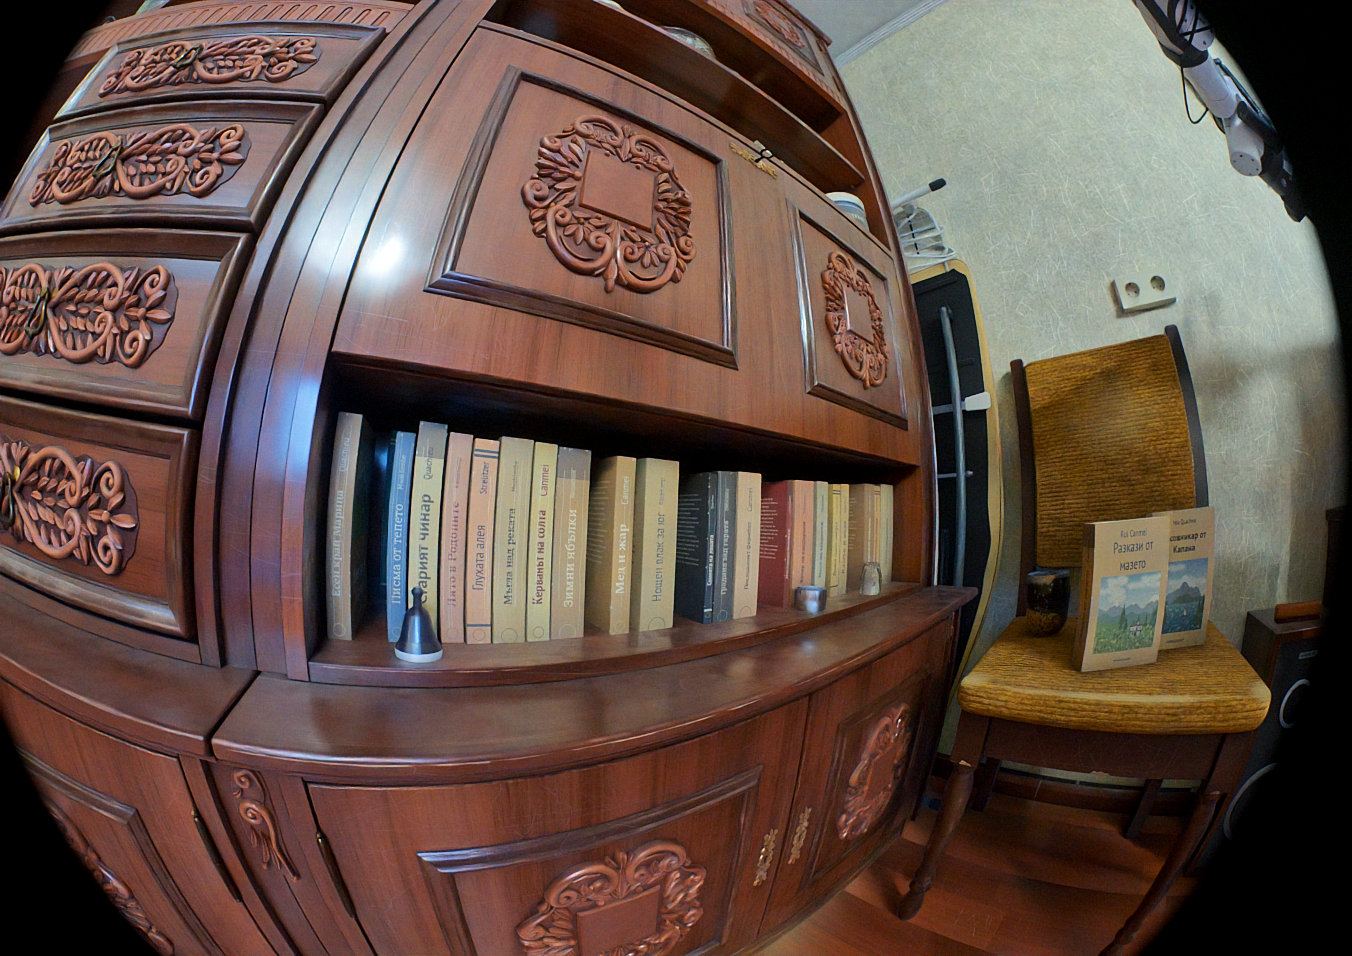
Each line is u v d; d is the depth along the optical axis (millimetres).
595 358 346
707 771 283
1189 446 309
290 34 176
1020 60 522
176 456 156
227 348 188
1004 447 735
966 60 679
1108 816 252
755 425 439
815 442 502
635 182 385
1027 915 169
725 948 266
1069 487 532
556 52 357
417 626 263
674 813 255
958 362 815
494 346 301
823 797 364
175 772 83
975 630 681
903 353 690
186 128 131
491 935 161
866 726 416
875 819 424
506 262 311
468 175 291
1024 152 614
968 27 624
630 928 213
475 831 184
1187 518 219
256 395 208
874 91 1015
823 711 368
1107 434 473
